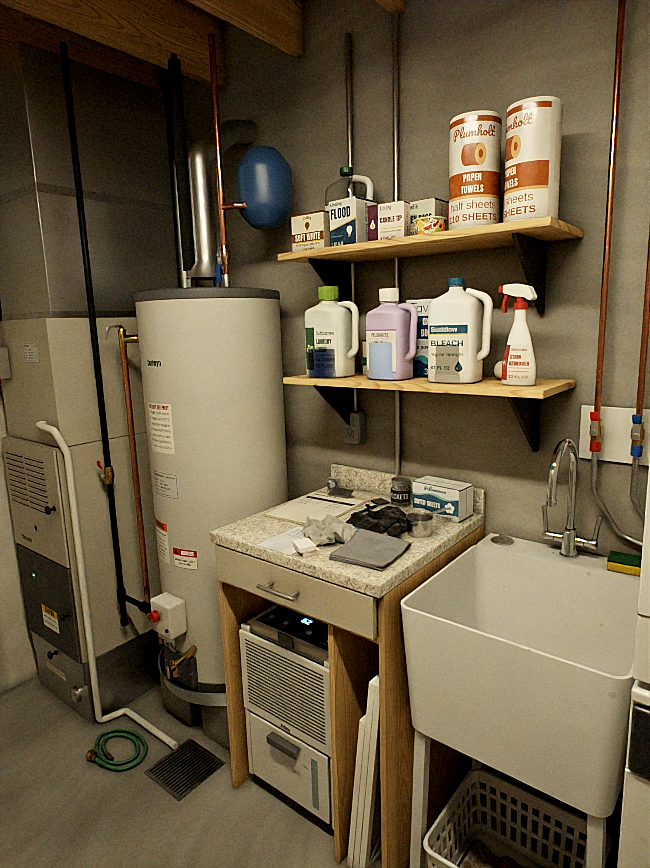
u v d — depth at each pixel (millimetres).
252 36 2066
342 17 1822
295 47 1902
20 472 2177
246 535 1656
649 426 1449
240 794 1850
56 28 2055
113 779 1927
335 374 1786
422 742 1405
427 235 1460
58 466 1997
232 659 1799
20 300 2074
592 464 1514
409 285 1829
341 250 1637
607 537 1570
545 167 1316
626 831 868
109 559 2189
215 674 2000
